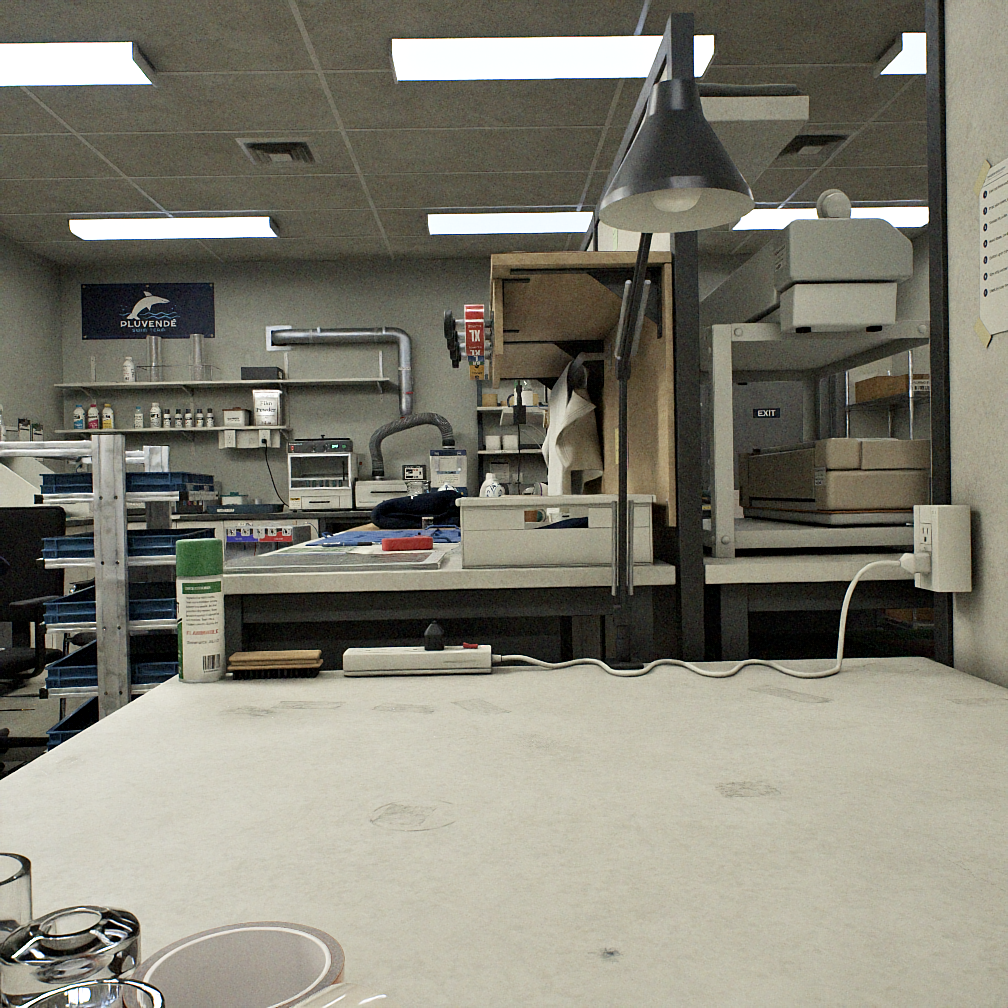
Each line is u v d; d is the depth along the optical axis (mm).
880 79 3935
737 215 988
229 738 1021
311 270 6815
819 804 773
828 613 2528
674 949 536
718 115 1525
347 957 534
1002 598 1228
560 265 1473
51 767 924
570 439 2234
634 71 3660
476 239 6313
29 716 4460
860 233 1475
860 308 1496
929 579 1308
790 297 1507
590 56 3533
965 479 1316
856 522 1637
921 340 1688
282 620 1493
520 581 1461
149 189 5152
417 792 824
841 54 3698
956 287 1330
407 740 998
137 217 5663
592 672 1346
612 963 521
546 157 4780
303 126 4313
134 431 6581
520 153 4715
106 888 635
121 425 6805
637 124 1793
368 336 6707
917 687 1205
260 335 6814
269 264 6809
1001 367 1219
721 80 3913
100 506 2667
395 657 1343
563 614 1501
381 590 1458
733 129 1562
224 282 6805
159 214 5612
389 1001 313
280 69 3730
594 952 534
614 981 502
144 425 6808
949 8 1334
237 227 5711
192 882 642
